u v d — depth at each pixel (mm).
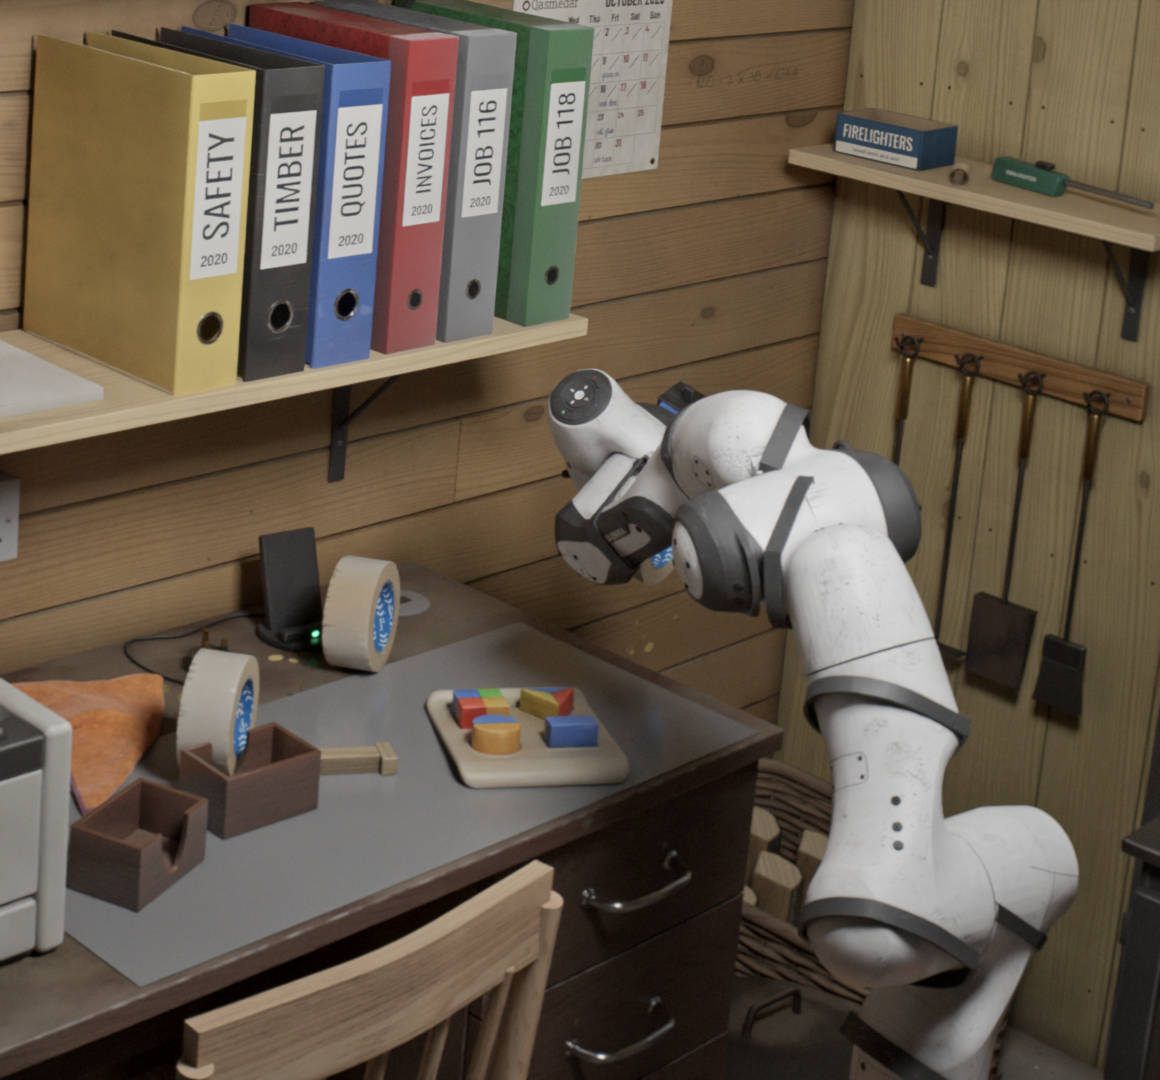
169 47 2295
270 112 2200
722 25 3089
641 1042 2277
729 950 2440
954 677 3209
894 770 1760
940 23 3191
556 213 2513
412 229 2359
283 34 2451
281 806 2121
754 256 3219
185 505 2545
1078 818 3069
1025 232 3102
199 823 2021
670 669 3235
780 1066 2554
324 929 1954
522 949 1786
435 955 1687
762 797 3452
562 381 2366
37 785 1827
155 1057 2545
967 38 3158
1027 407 3045
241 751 2214
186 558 2558
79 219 2263
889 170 3035
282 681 2437
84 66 2245
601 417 2318
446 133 2374
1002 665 3086
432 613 2654
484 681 2473
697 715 2425
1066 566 3073
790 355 3318
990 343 3126
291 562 2570
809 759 3399
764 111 3184
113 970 1848
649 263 3056
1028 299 3103
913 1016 1768
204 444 2552
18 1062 1733
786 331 3302
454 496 2857
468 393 2845
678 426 2102
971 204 2928
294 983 1609
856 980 1700
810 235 3307
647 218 3039
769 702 3423
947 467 3206
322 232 2274
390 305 2353
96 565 2468
